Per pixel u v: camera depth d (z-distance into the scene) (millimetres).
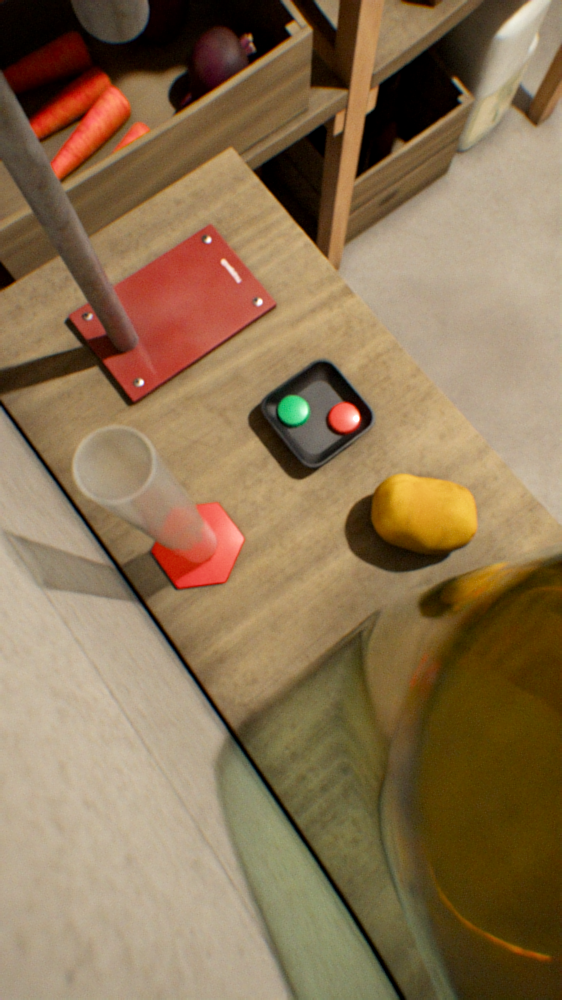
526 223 1241
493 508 536
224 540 518
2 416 530
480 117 1198
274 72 702
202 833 282
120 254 589
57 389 556
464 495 487
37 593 294
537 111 1272
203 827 288
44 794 182
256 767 501
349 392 549
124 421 549
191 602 512
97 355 558
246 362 565
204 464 541
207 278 576
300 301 581
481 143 1283
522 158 1276
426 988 454
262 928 277
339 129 849
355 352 570
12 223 634
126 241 593
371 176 1074
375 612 513
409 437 551
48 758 198
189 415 552
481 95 1150
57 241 401
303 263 591
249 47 744
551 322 1190
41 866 161
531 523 534
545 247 1228
